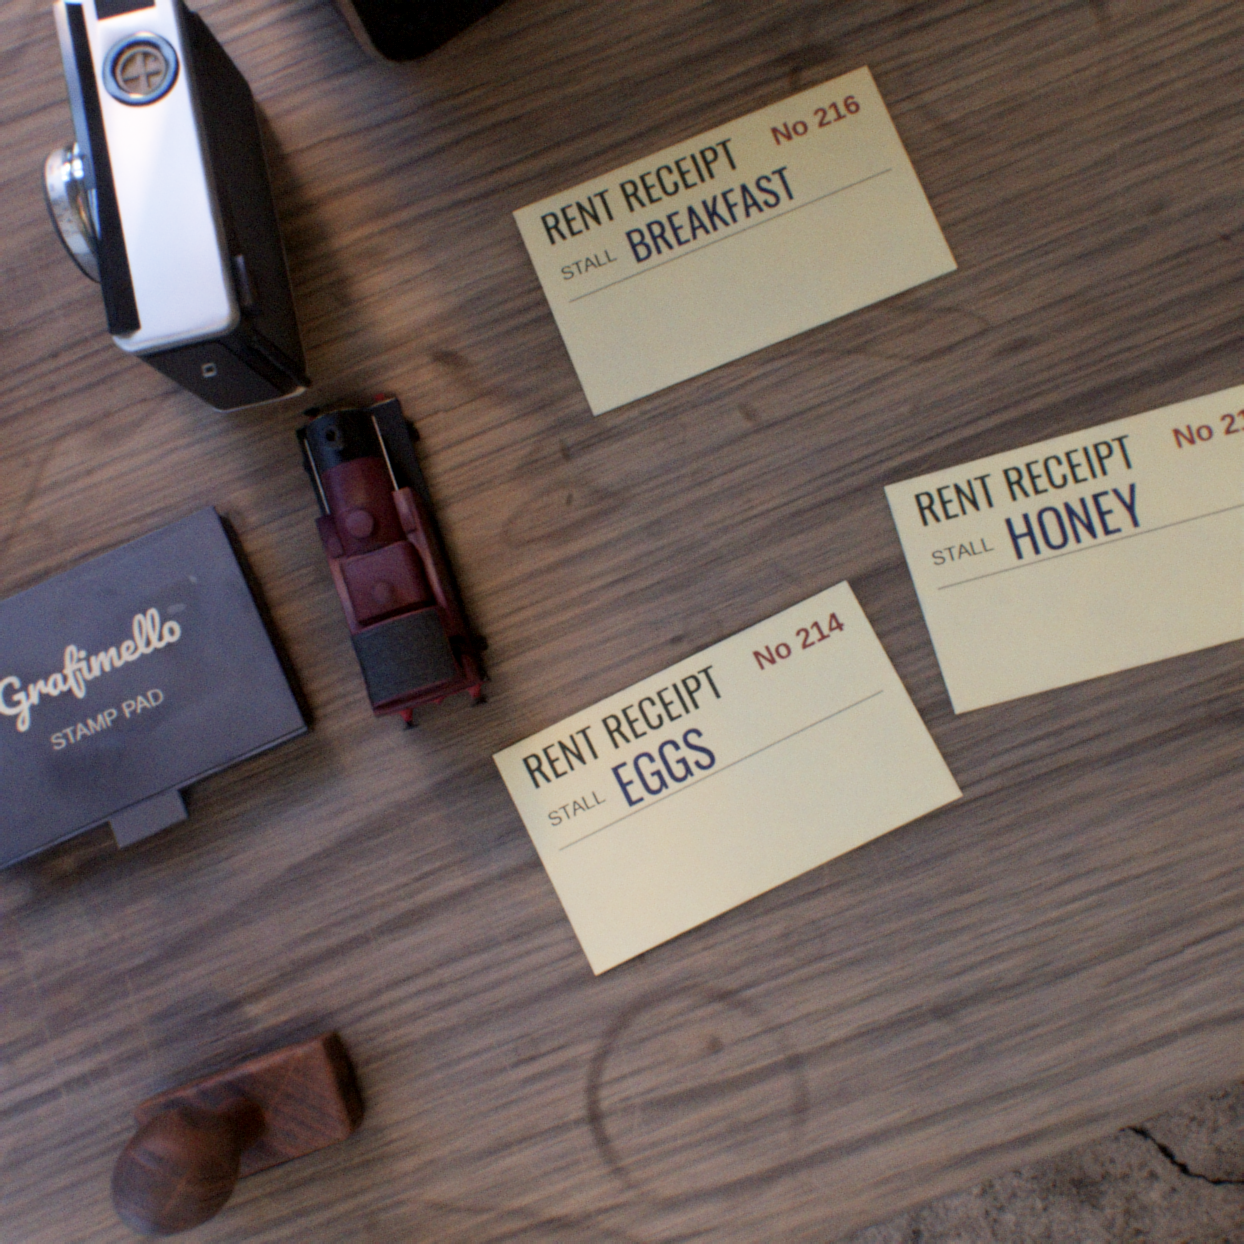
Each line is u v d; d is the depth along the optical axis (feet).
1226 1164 3.950
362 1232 1.219
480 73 1.351
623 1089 1.214
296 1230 1.224
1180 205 1.269
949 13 1.314
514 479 1.295
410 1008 1.240
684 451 1.283
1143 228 1.269
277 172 1.358
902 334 1.278
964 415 1.262
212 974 1.261
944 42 1.310
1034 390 1.259
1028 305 1.270
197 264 1.126
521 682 1.269
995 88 1.300
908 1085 1.192
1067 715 1.219
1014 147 1.291
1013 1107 1.181
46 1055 1.266
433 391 1.314
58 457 1.340
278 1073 1.179
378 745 1.274
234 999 1.256
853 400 1.274
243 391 1.273
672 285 1.300
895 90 1.309
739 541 1.267
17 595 1.274
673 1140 1.204
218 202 1.147
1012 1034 1.189
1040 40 1.302
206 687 1.246
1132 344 1.256
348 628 1.291
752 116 1.314
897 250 1.283
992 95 1.299
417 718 1.274
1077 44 1.298
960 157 1.294
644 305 1.300
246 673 1.244
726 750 1.238
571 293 1.308
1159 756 1.207
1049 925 1.198
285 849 1.270
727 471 1.277
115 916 1.276
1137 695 1.216
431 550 1.209
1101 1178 3.976
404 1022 1.239
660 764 1.242
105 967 1.271
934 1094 1.189
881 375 1.275
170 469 1.328
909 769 1.221
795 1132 1.195
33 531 1.333
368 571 1.185
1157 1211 3.951
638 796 1.240
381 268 1.335
